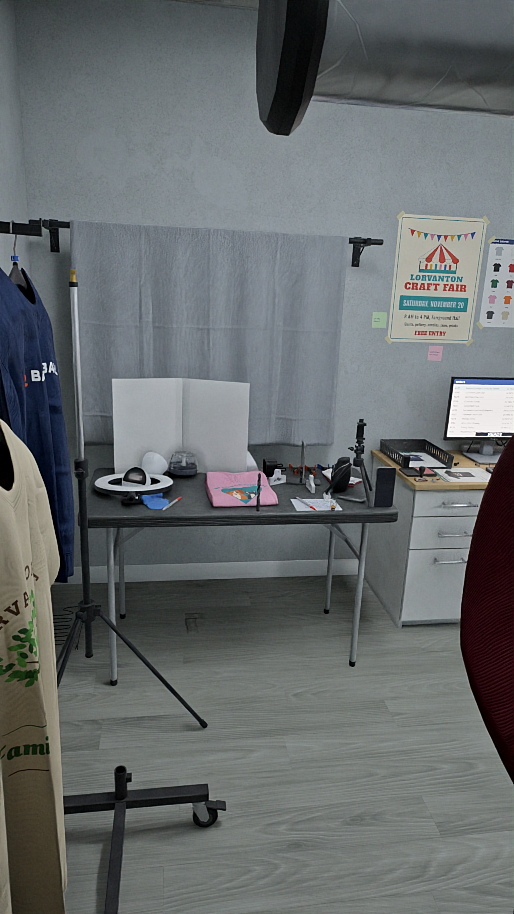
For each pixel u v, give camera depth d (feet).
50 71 8.275
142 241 8.526
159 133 8.678
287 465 10.377
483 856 5.632
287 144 8.967
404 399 10.356
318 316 9.165
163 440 8.648
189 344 9.016
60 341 9.266
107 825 5.788
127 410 8.365
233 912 5.034
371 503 7.792
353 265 9.587
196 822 5.757
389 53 0.304
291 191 9.156
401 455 9.427
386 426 10.446
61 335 9.244
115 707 7.394
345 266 9.015
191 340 9.011
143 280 8.707
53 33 8.161
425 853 5.636
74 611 9.507
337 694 7.799
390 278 9.744
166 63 8.450
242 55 8.560
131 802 5.550
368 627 9.393
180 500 7.615
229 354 9.185
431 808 6.130
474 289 9.994
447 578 9.194
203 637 8.942
